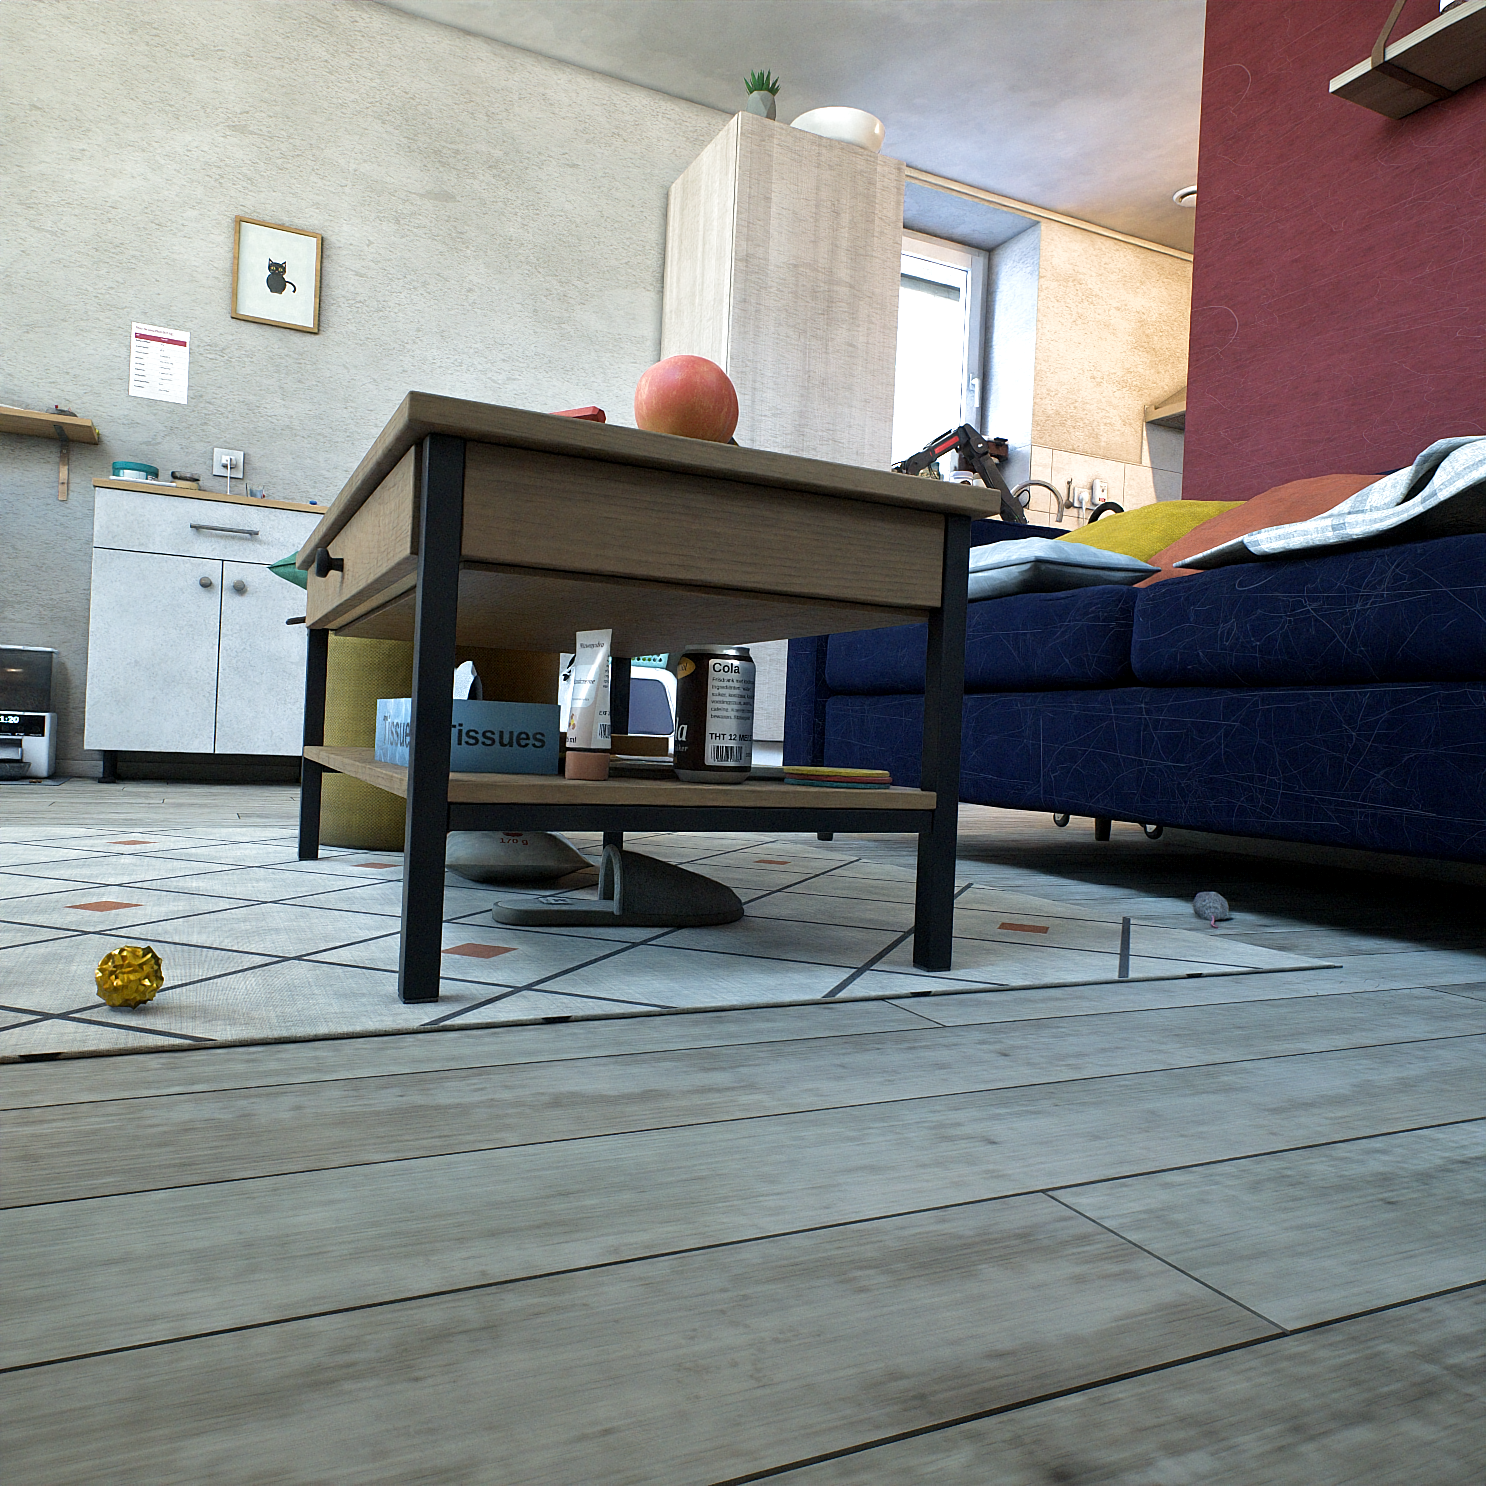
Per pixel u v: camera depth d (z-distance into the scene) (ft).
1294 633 4.075
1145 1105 2.152
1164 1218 1.636
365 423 11.668
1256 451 7.980
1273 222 7.942
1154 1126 2.034
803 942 3.603
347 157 11.550
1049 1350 1.261
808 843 7.193
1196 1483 1.046
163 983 2.691
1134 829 9.953
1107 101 12.789
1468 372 6.678
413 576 3.110
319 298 11.456
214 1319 1.249
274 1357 1.180
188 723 9.850
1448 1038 2.805
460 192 12.045
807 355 11.698
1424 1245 1.590
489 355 12.207
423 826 2.598
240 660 10.019
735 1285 1.375
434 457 2.594
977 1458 1.066
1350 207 7.414
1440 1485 1.063
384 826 5.520
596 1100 2.034
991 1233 1.555
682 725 3.085
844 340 11.886
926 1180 1.732
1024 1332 1.297
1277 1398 1.191
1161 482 16.433
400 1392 1.128
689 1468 1.032
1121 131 13.389
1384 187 7.208
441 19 11.860
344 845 5.596
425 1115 1.918
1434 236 6.901
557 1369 1.179
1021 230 15.708
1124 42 11.725
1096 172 14.352
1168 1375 1.224
